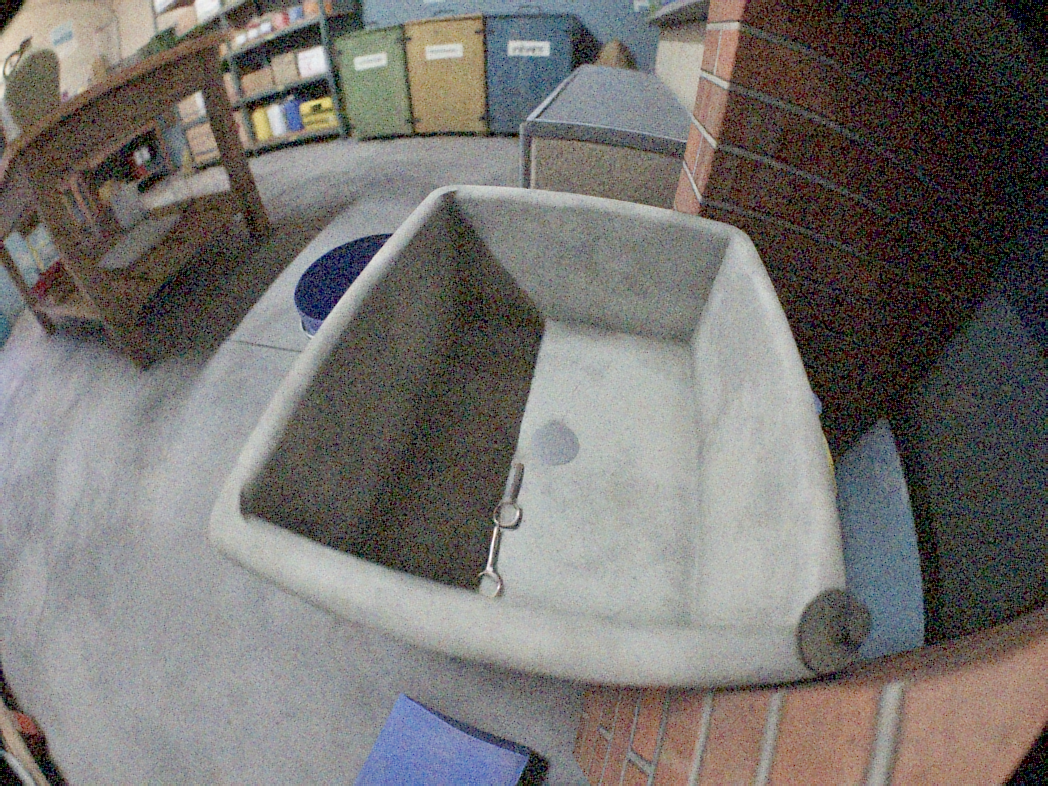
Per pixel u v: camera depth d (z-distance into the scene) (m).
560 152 0.568
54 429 0.681
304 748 0.359
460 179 1.432
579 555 0.319
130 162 2.093
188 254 0.917
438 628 0.140
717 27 0.240
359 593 0.147
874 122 0.200
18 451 0.604
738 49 0.211
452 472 0.369
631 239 0.377
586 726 0.367
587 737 0.343
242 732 0.352
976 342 0.271
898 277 0.314
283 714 0.389
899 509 0.408
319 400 0.232
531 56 1.414
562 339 0.476
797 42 0.180
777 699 0.098
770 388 0.239
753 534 0.222
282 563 0.152
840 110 0.212
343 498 0.278
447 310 0.449
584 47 1.654
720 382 0.342
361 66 1.523
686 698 0.173
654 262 0.391
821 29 0.157
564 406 0.415
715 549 0.276
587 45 1.639
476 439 0.392
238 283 1.052
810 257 0.351
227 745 0.328
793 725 0.081
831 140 0.240
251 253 1.169
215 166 2.258
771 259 0.373
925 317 0.331
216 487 0.625
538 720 0.417
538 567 0.313
